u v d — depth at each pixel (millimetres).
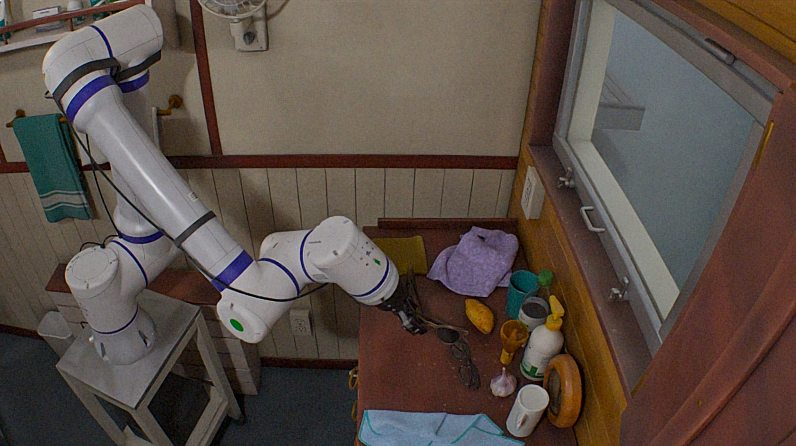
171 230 803
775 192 301
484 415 937
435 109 1327
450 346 1072
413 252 1329
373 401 971
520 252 1344
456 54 1235
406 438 895
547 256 1157
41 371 1821
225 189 1467
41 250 1616
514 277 1148
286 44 1209
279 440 1719
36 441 1529
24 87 1218
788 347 234
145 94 954
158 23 896
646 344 652
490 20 1180
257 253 1620
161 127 1268
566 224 879
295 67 1247
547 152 1082
